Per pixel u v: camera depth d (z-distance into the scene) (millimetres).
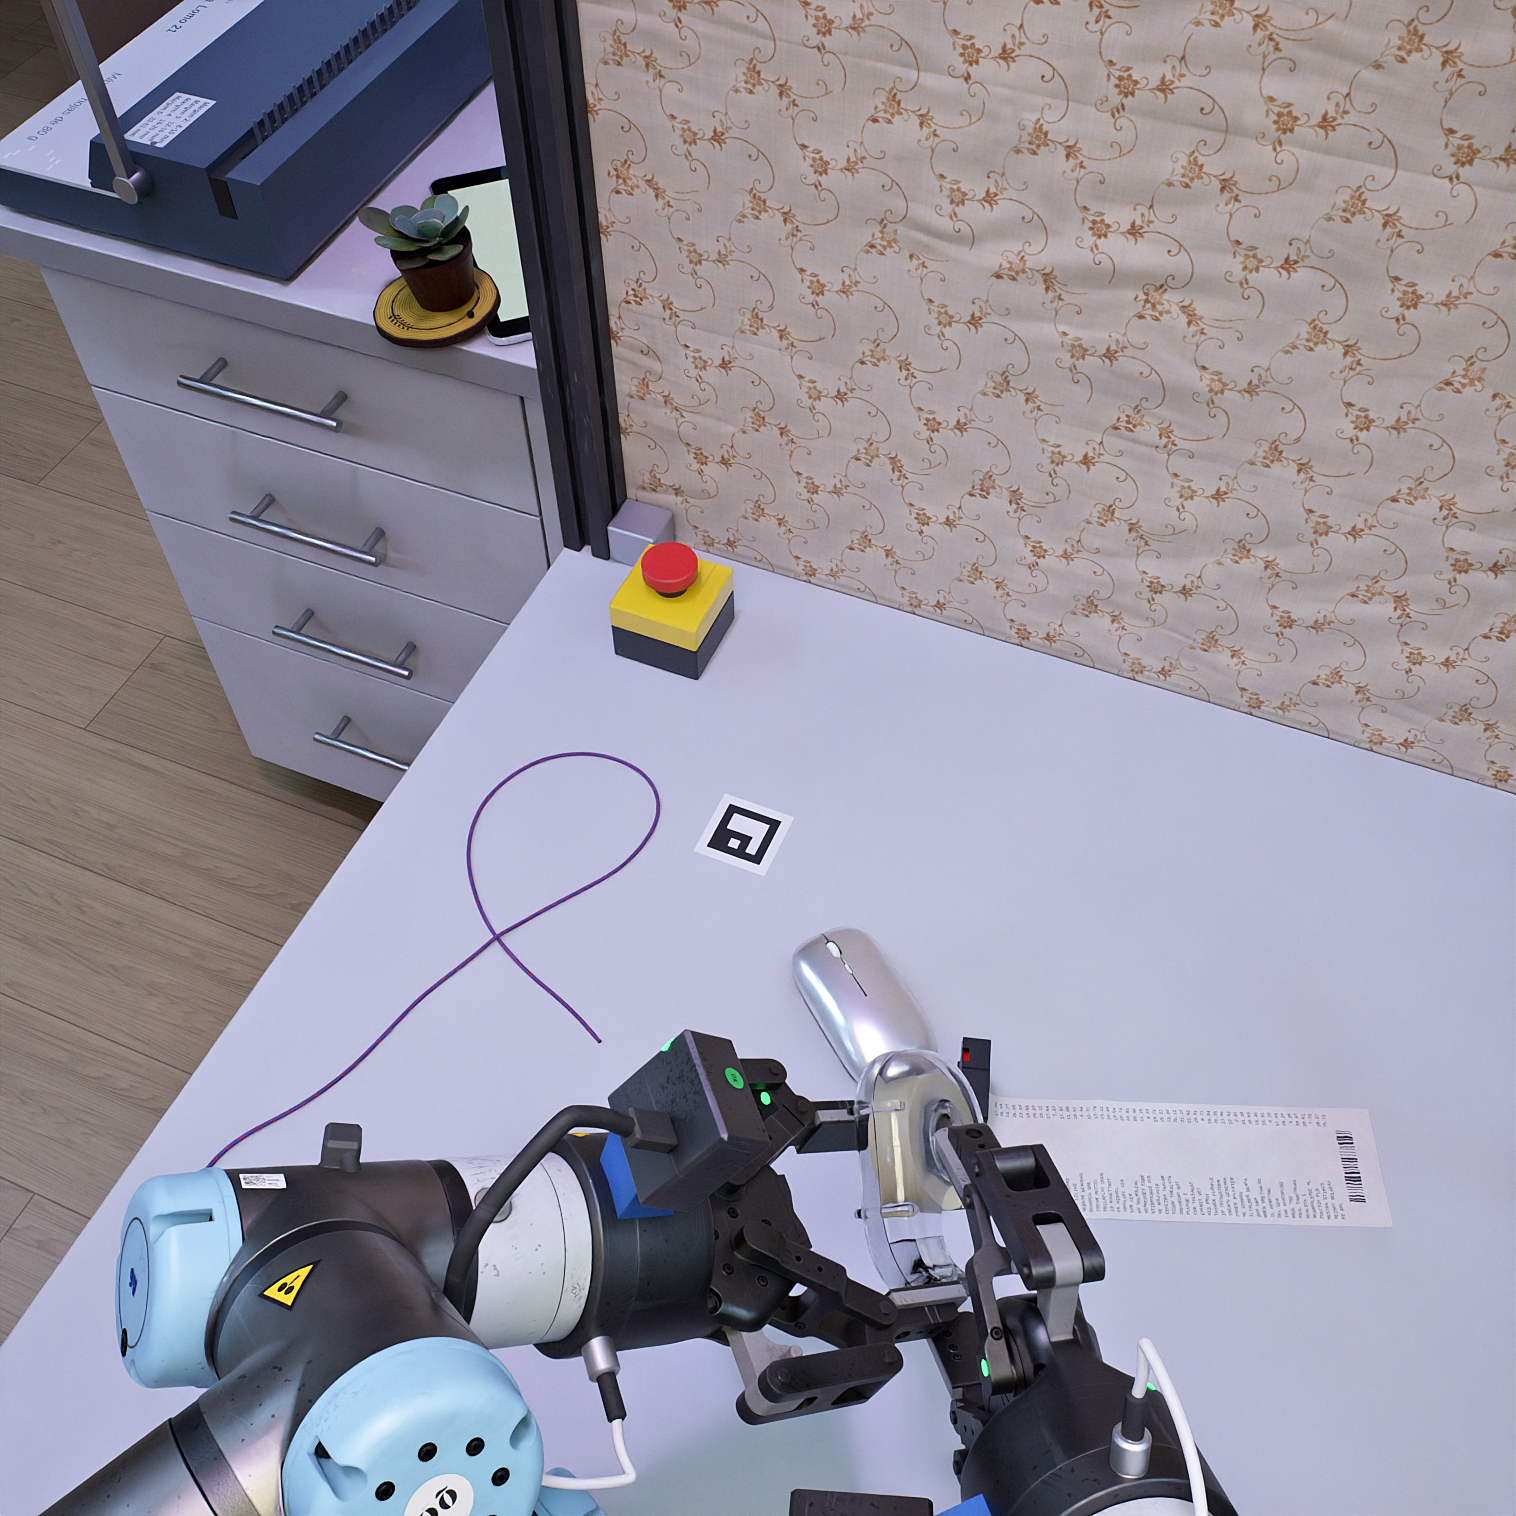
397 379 1331
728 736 1080
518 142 924
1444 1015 937
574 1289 504
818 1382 530
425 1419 368
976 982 956
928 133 855
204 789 2075
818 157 894
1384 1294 833
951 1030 936
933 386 985
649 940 978
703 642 1095
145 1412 804
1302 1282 838
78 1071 1818
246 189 1211
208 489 1574
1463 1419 792
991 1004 947
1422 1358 812
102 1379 814
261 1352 405
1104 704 1094
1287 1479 776
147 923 1945
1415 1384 803
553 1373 814
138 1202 463
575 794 1051
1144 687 1103
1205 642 1053
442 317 1228
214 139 1238
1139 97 791
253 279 1285
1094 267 874
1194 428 928
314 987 960
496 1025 942
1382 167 767
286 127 1253
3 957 1916
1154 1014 941
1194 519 979
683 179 944
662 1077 498
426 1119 904
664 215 971
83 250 1321
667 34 875
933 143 858
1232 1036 931
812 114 875
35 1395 810
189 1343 439
